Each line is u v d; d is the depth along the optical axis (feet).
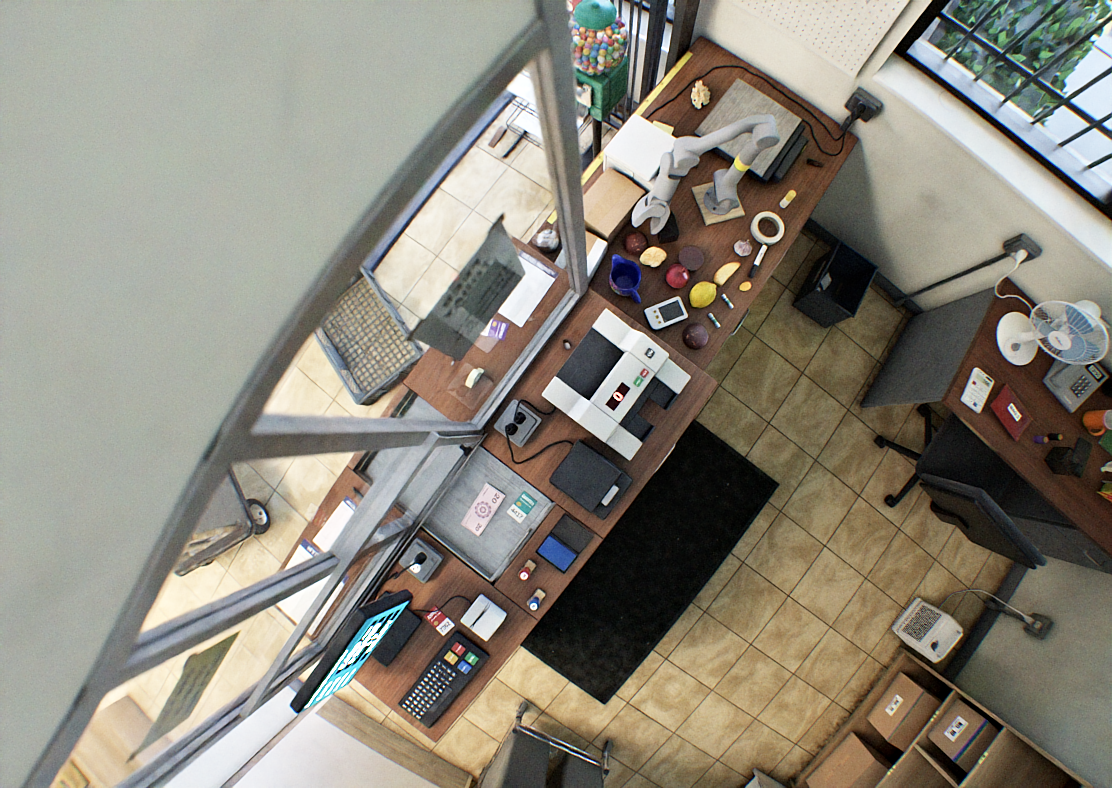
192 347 1.096
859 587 7.524
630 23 5.535
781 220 5.313
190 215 0.867
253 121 0.855
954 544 7.412
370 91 1.075
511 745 6.801
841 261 7.355
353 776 6.495
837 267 7.588
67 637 1.185
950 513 5.755
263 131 0.894
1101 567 5.480
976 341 5.303
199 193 0.854
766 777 7.328
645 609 7.777
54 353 0.749
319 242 1.296
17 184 0.554
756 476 7.771
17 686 1.103
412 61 1.116
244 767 5.718
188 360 1.108
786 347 7.868
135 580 1.366
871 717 6.978
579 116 5.897
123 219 0.734
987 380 5.204
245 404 1.403
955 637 6.403
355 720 7.735
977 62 4.902
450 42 1.174
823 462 7.710
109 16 0.527
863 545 7.565
